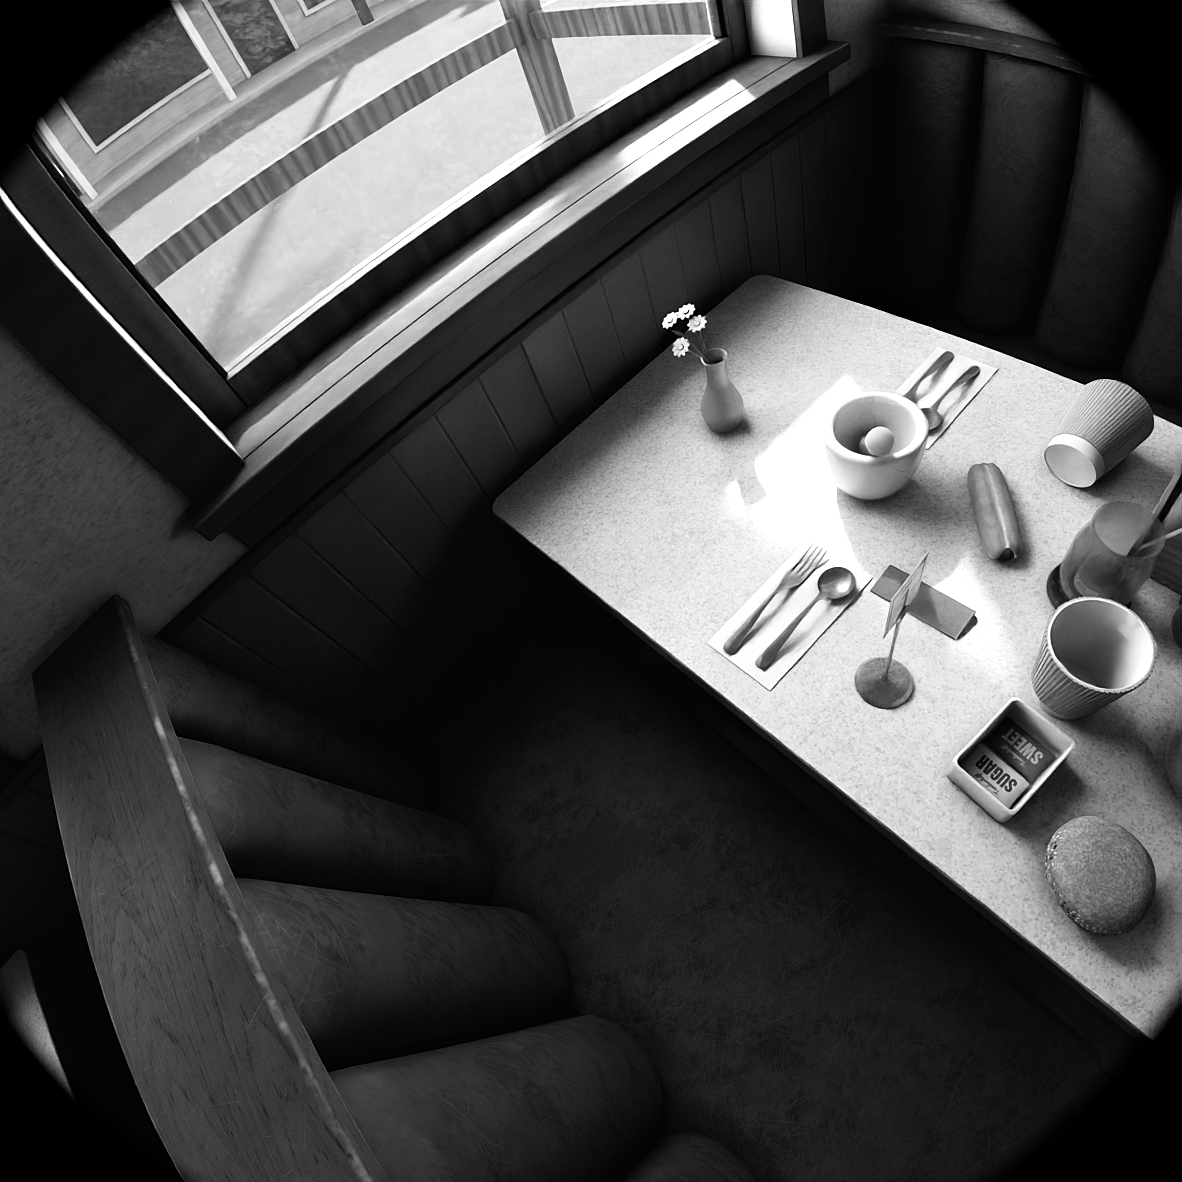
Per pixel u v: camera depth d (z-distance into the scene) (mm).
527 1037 646
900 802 631
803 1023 776
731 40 1011
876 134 1246
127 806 538
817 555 803
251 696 806
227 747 719
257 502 812
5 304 515
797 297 1098
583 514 968
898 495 824
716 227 1100
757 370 1026
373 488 931
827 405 943
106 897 492
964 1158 634
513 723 1140
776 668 746
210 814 556
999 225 1122
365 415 850
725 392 914
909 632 723
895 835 618
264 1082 378
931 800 623
